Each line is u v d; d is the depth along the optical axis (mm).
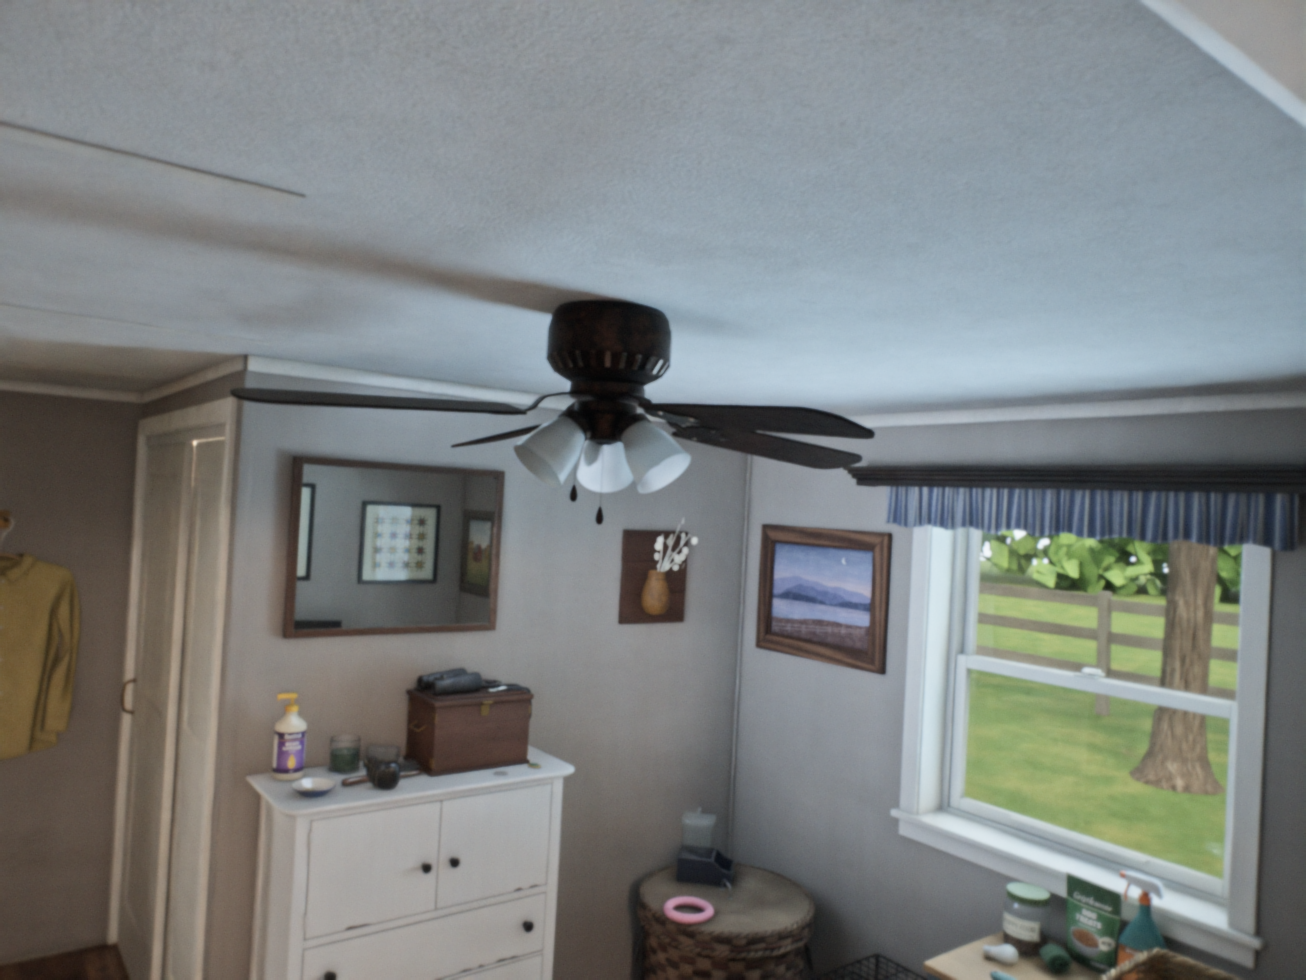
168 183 1099
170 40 742
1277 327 1531
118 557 3730
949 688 2978
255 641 2527
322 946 2322
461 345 2159
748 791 3516
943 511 2827
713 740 3523
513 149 934
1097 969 2357
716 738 3532
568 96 805
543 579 3064
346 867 2355
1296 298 1342
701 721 3486
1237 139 819
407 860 2452
